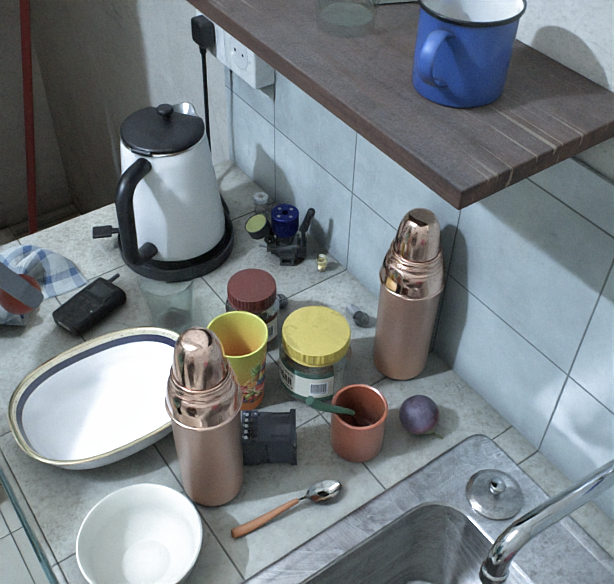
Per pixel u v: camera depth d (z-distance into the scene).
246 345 1.084
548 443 1.024
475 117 0.698
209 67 1.433
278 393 1.108
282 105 1.249
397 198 1.086
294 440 0.987
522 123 0.693
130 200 1.106
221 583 0.913
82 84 2.125
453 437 1.061
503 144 0.670
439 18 0.655
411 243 0.959
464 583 1.042
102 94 2.016
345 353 1.054
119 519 0.937
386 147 0.685
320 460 1.032
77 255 1.302
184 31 1.460
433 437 1.061
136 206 1.197
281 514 0.976
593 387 0.910
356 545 0.947
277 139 1.308
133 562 0.921
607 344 0.863
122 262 1.292
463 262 1.020
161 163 1.137
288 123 1.256
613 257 0.806
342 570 0.956
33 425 1.031
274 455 1.009
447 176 0.636
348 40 0.794
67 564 0.926
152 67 1.661
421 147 0.664
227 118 1.436
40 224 2.719
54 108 2.476
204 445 0.879
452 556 1.041
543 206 0.860
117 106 1.955
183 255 1.242
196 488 0.950
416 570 1.085
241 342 1.082
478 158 0.655
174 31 1.496
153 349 1.119
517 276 0.942
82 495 0.990
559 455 1.015
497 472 1.013
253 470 1.020
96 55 1.932
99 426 1.047
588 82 0.744
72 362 1.082
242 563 0.930
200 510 0.978
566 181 0.818
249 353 1.093
